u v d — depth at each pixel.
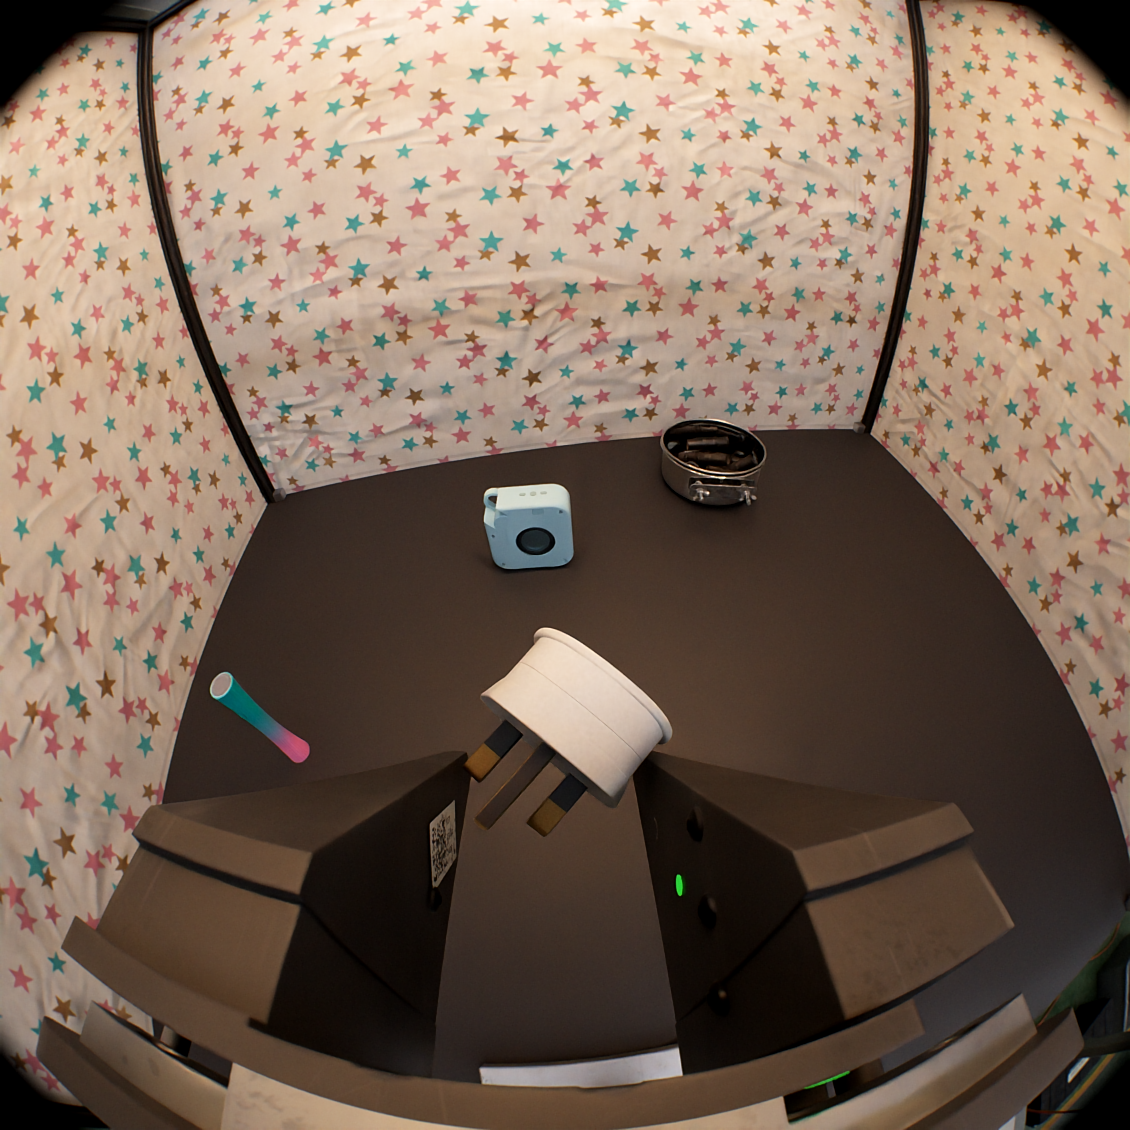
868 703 0.416
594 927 0.304
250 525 0.671
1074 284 0.225
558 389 0.691
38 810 0.172
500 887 0.330
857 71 0.266
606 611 0.525
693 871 0.066
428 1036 0.054
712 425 0.690
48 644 0.240
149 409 0.407
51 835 0.177
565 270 0.549
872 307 0.599
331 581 0.584
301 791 0.058
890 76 0.253
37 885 0.130
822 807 0.050
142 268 0.327
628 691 0.095
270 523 0.690
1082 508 0.328
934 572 0.530
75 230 0.178
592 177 0.448
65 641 0.265
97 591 0.322
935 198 0.389
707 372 0.693
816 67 0.281
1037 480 0.404
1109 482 0.273
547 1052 0.227
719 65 0.308
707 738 0.413
